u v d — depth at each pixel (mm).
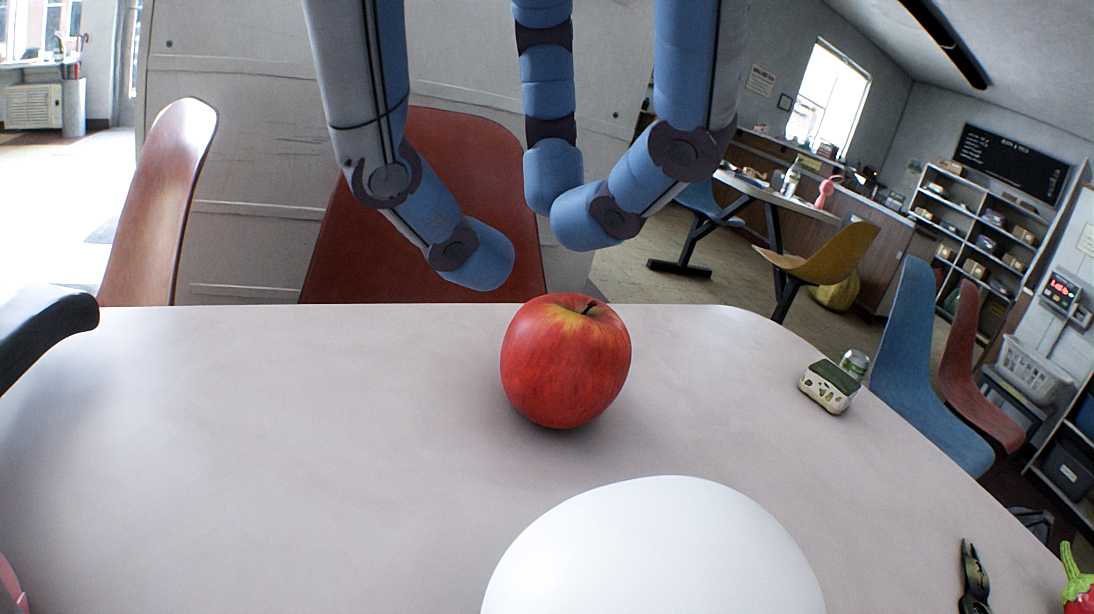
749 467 248
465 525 172
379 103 87
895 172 6030
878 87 5413
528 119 148
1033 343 2135
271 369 213
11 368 116
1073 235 1860
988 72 3657
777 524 99
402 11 79
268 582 126
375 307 290
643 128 4599
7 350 113
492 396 247
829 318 3215
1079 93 2561
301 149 694
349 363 236
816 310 3284
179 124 412
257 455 168
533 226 772
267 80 615
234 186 680
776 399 325
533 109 145
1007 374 2016
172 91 560
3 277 1081
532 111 146
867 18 4295
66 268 1274
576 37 744
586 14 726
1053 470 1718
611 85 812
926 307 1164
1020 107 3909
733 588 77
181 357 197
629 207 124
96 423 145
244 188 689
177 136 409
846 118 5588
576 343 206
